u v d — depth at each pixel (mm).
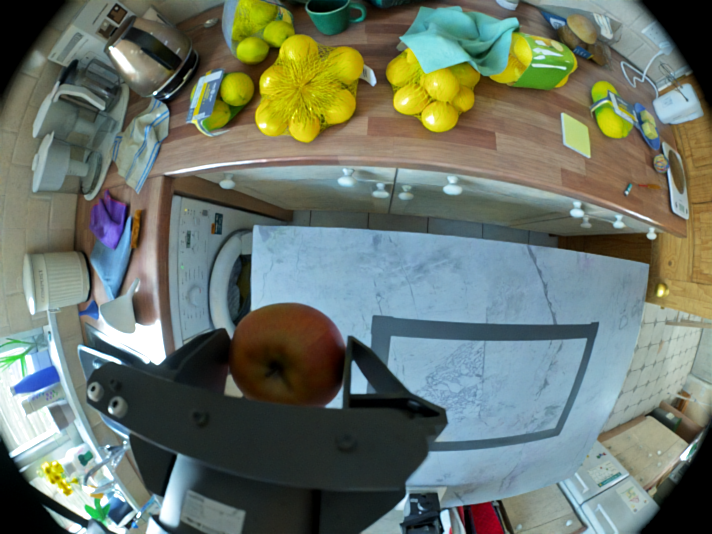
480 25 298
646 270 355
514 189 464
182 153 409
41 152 221
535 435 428
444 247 431
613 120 244
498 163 344
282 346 108
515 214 759
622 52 221
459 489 463
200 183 563
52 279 330
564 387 413
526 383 426
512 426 435
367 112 363
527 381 425
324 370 110
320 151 377
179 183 484
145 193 429
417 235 435
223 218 730
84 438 423
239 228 837
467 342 437
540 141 328
